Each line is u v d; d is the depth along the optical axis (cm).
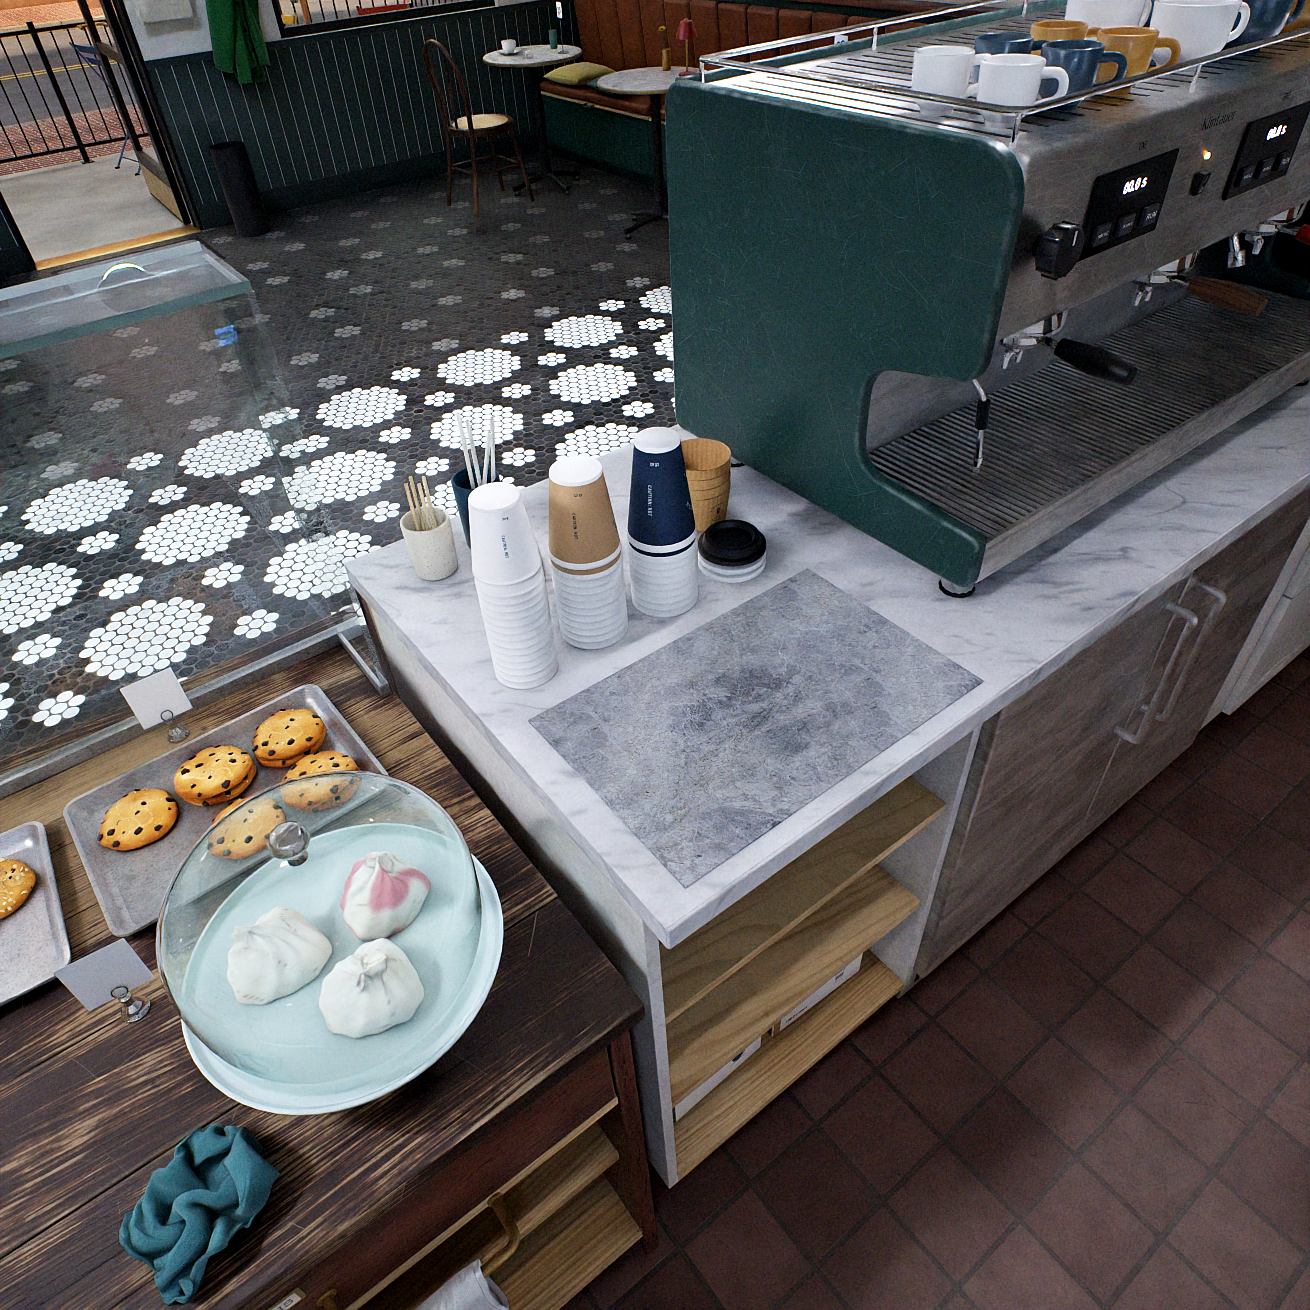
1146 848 196.3
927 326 98.6
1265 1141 152.3
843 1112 159.2
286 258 519.1
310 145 580.3
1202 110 97.8
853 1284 140.4
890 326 102.7
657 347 402.2
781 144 103.8
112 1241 78.5
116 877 106.8
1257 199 115.8
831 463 120.6
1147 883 189.9
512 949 97.4
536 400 369.8
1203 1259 140.4
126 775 116.1
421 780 115.8
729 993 137.7
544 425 353.5
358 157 601.0
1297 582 184.0
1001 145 84.5
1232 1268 139.3
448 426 357.0
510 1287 131.8
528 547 99.9
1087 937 181.5
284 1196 80.4
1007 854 153.3
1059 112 96.1
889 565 126.1
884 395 121.8
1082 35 102.1
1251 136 106.1
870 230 99.1
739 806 96.0
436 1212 90.8
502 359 401.1
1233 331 149.2
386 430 357.1
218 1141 81.6
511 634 105.3
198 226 567.7
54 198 644.1
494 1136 89.9
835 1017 159.9
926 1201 148.3
